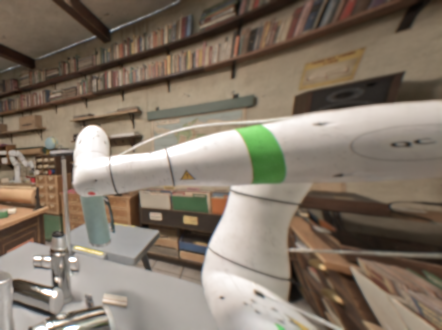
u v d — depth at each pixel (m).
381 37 2.585
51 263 1.066
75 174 0.693
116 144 3.748
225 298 0.618
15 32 3.567
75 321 0.831
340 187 2.654
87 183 0.660
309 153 0.484
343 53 2.632
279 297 0.676
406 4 2.508
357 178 0.495
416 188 2.556
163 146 3.339
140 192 3.095
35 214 2.021
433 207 2.549
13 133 5.053
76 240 1.847
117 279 1.228
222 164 0.527
